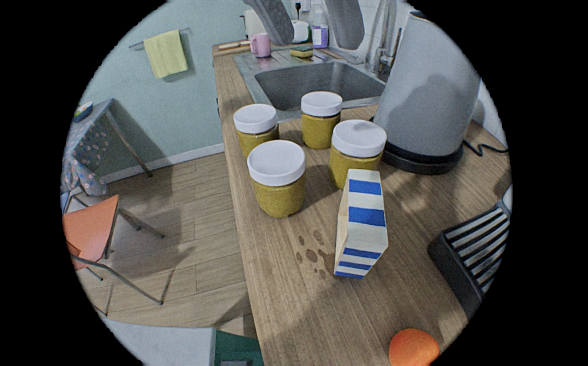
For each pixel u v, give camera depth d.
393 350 0.139
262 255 0.231
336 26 0.095
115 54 1.056
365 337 0.168
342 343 0.166
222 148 1.868
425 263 0.209
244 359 0.657
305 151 0.359
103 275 1.101
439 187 0.282
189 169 1.749
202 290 1.043
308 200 0.282
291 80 0.750
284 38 0.127
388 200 0.273
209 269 1.124
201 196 1.517
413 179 0.296
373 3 0.569
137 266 1.147
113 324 0.218
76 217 0.856
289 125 0.424
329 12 0.088
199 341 0.212
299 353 0.164
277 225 0.257
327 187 0.296
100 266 0.687
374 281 0.202
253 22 1.069
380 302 0.187
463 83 0.204
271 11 0.110
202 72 1.363
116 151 1.553
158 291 1.041
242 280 1.072
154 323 0.923
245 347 0.343
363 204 0.168
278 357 0.162
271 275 0.215
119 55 1.076
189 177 1.676
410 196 0.275
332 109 0.302
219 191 1.540
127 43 1.043
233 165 0.346
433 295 0.185
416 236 0.232
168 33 1.063
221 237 1.264
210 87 1.458
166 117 1.509
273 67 0.743
